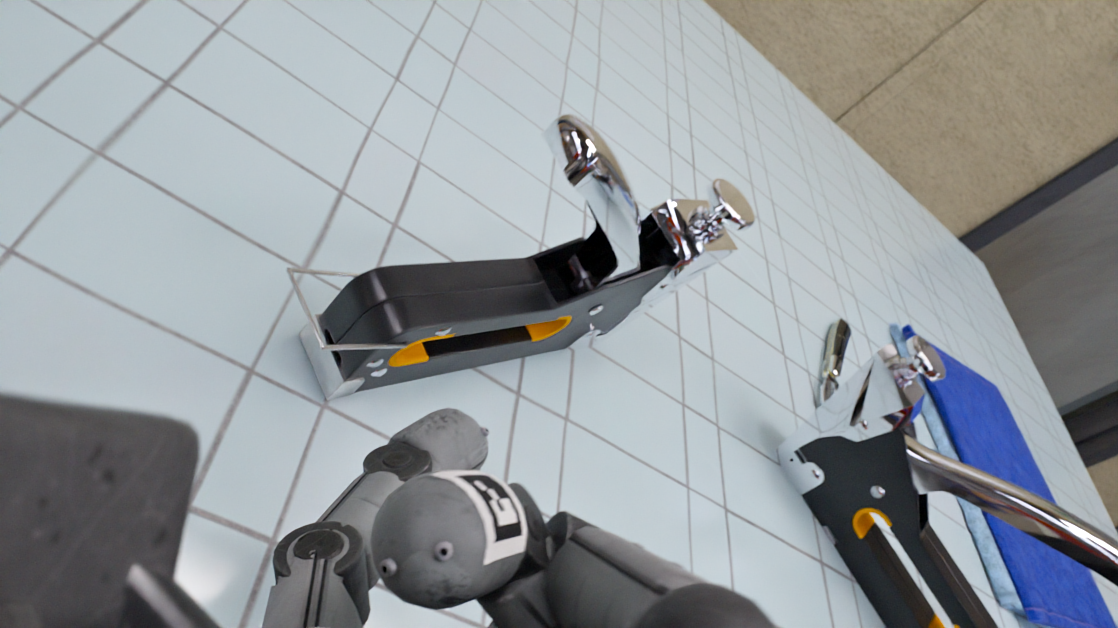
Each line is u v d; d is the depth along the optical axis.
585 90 0.560
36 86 0.261
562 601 0.127
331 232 0.315
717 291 0.519
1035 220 2.475
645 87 0.643
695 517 0.368
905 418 0.399
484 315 0.276
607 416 0.367
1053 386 2.086
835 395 0.420
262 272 0.281
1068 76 1.270
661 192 0.548
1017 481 0.668
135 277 0.247
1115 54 1.237
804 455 0.438
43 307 0.222
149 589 0.059
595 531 0.136
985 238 1.503
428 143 0.394
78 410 0.055
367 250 0.323
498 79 0.482
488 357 0.321
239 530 0.224
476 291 0.281
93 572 0.055
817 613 0.390
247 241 0.284
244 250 0.281
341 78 0.376
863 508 0.423
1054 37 1.226
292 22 0.375
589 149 0.212
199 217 0.276
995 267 2.501
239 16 0.352
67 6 0.289
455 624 0.253
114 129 0.272
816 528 0.435
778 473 0.441
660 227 0.336
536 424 0.332
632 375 0.399
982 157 1.391
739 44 0.938
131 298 0.242
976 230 1.494
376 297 0.251
